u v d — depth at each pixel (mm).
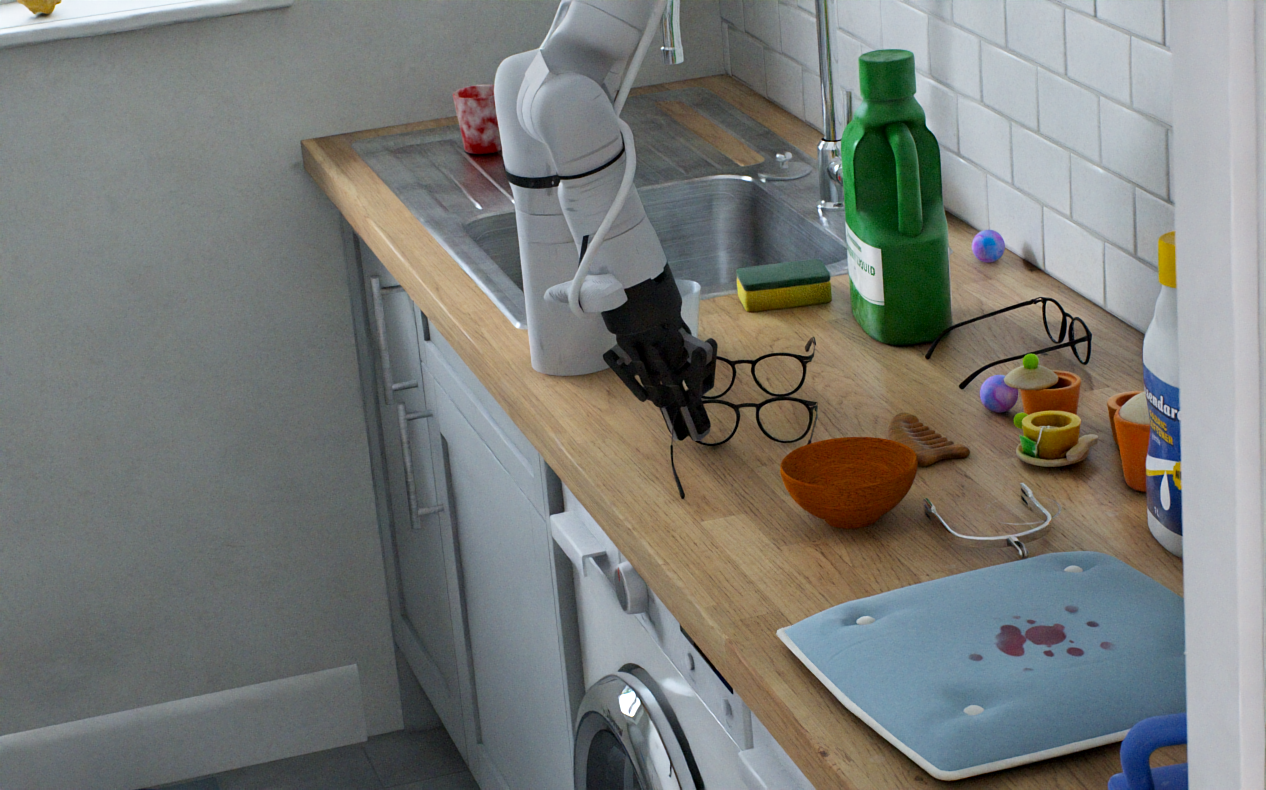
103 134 3921
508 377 2994
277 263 4048
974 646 2199
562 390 2942
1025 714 2098
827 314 3097
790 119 3879
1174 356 2356
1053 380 2700
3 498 4037
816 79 3774
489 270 3344
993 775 2087
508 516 3295
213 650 4199
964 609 2263
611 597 2957
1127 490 2566
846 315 3088
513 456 3209
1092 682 2130
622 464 2733
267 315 4067
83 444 4046
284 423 4124
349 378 4132
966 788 2072
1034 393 2698
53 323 3981
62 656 4134
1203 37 1157
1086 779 2069
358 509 4198
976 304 3086
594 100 2590
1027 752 2080
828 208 3447
